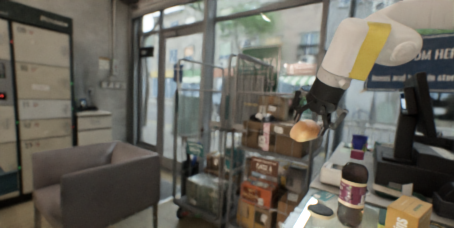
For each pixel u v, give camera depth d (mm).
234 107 1523
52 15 2169
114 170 1437
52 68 2212
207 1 2396
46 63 2167
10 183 879
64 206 1222
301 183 1635
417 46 391
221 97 2401
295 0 2015
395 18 465
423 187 788
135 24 3389
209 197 1824
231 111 2345
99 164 1850
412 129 850
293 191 1675
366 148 1359
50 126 2251
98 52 3027
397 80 1629
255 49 2316
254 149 1533
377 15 459
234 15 2420
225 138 1602
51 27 2172
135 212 1624
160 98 3297
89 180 1312
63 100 2320
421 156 789
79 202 1279
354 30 395
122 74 3357
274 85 2215
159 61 3247
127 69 3416
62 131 2344
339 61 435
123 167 1488
